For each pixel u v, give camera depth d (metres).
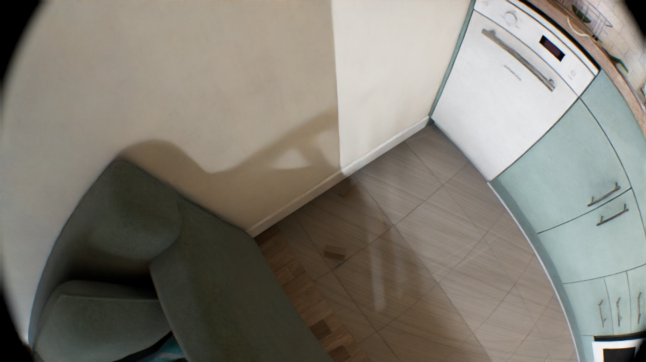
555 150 0.475
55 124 0.123
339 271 0.868
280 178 0.718
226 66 0.311
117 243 0.223
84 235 0.185
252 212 0.783
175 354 0.313
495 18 0.405
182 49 0.234
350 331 0.764
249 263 0.564
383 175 1.025
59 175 0.171
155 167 0.361
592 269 0.381
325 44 0.392
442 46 0.605
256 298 0.452
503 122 0.640
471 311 0.741
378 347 0.726
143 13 0.144
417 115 0.974
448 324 0.733
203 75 0.295
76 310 0.114
